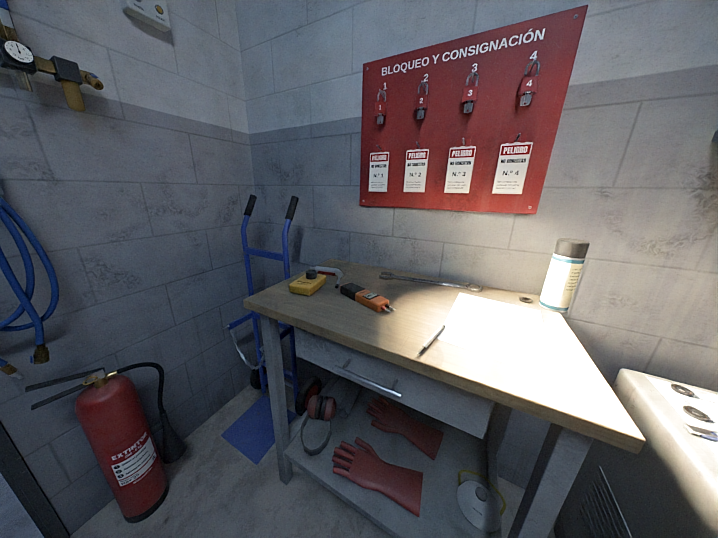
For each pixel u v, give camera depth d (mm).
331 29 839
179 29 846
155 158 843
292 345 1088
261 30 977
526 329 554
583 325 704
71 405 746
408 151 784
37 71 596
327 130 949
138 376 899
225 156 1072
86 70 668
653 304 619
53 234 661
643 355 655
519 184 661
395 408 1036
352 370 583
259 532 806
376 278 864
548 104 610
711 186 524
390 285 802
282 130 1056
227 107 1046
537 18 580
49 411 705
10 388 635
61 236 675
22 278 625
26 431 671
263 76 1031
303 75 937
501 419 835
